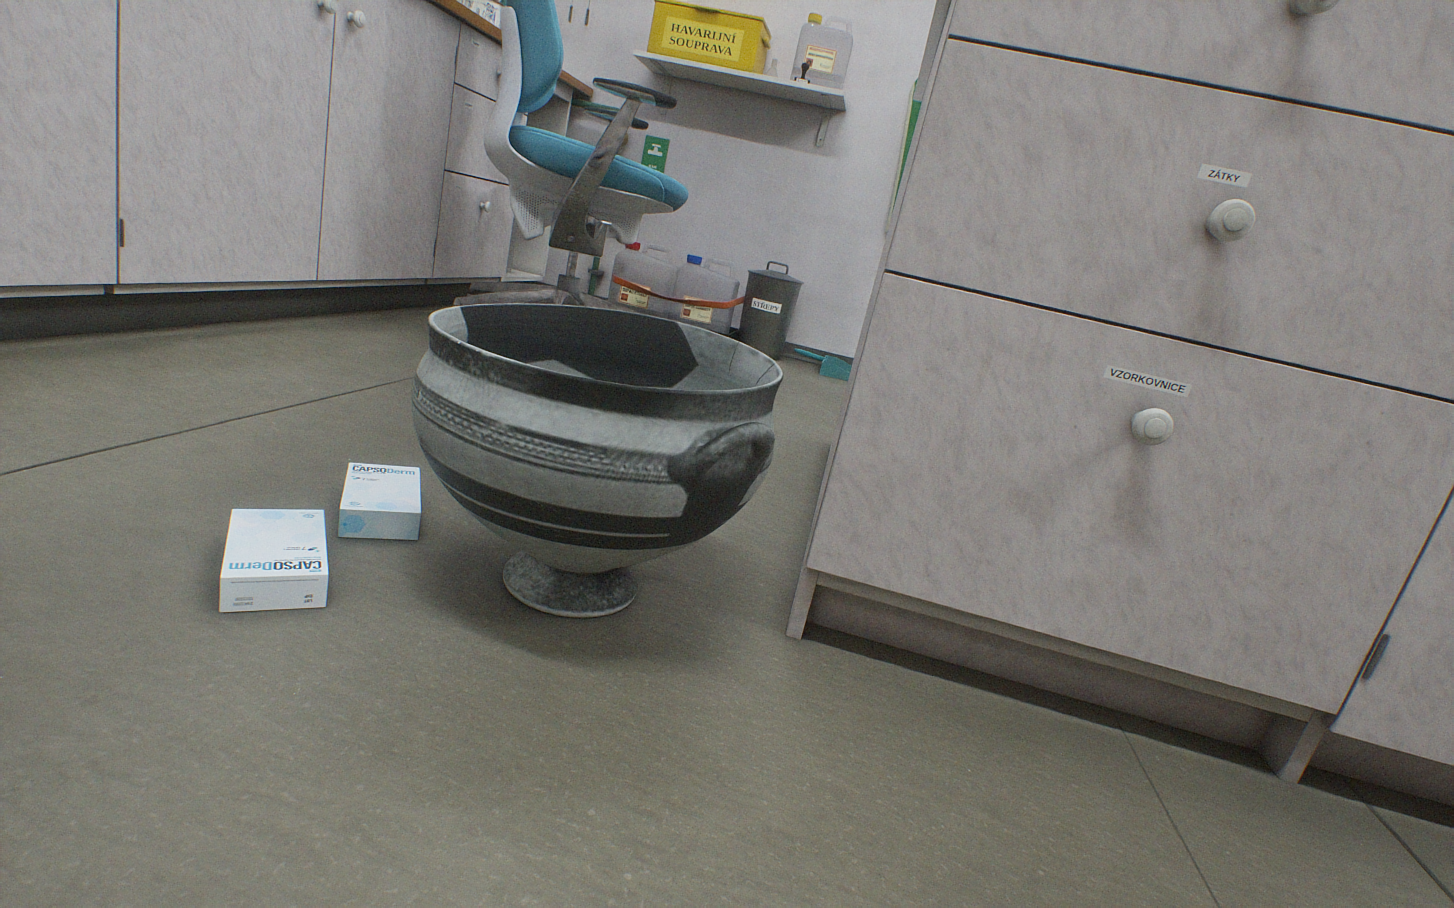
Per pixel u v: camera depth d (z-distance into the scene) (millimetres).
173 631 626
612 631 781
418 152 2046
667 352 945
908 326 731
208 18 1351
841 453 772
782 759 643
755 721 687
